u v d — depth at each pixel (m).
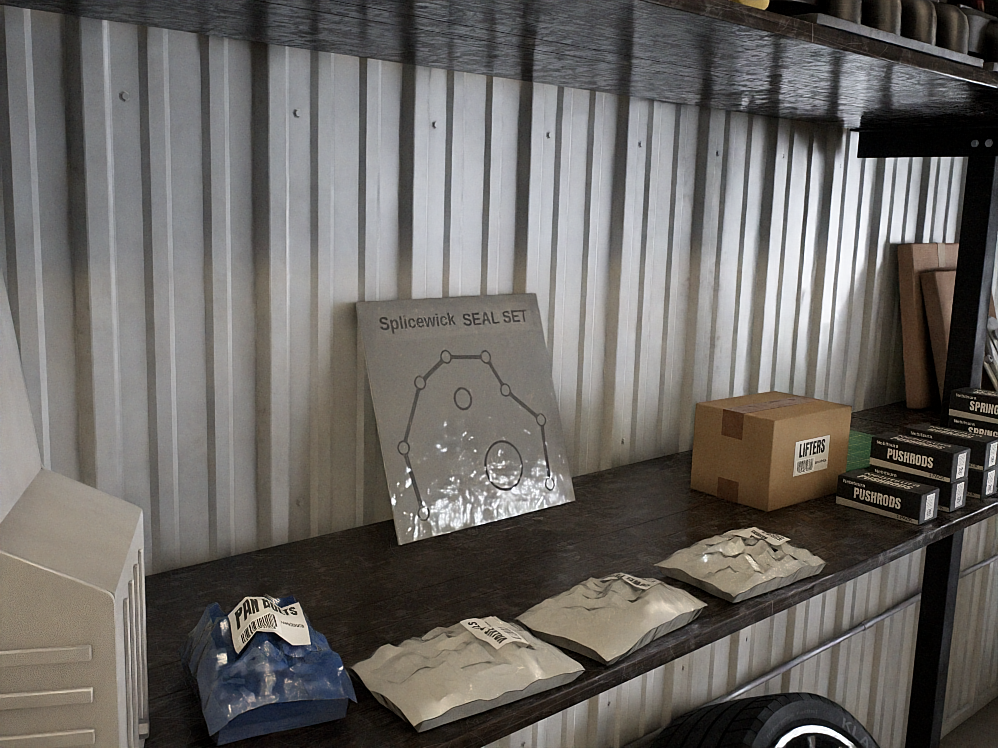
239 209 1.454
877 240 2.706
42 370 1.296
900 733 3.332
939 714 2.560
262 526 1.549
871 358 2.775
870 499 1.807
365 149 1.577
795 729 2.165
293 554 1.506
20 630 0.759
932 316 2.748
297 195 1.514
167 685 1.094
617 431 2.076
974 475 1.922
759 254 2.364
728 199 2.242
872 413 2.715
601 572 1.473
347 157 1.564
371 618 1.286
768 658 2.667
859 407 2.785
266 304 1.489
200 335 1.441
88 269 1.302
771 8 1.375
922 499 1.740
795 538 1.654
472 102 1.716
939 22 1.563
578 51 1.391
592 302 1.986
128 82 1.320
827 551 1.596
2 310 0.898
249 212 1.465
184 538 1.470
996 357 2.776
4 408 0.855
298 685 1.001
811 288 2.547
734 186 2.261
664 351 2.169
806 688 2.840
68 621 0.767
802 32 1.240
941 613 2.493
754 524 1.721
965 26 1.552
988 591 3.631
